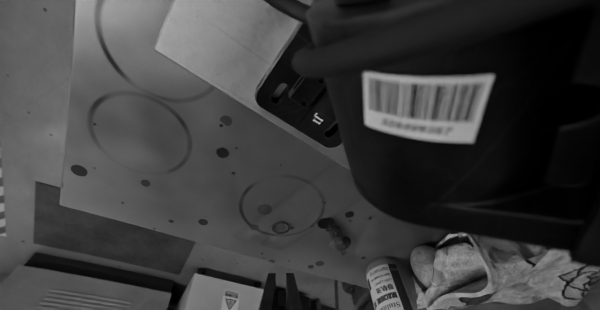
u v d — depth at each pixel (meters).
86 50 0.190
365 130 0.067
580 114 0.054
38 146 1.214
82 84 0.203
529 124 0.052
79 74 0.199
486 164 0.058
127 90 0.207
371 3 0.055
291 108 0.193
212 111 0.220
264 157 0.249
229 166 0.252
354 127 0.070
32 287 1.464
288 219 0.297
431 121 0.055
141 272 1.783
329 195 0.280
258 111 0.204
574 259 0.059
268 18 0.168
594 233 0.052
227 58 0.181
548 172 0.061
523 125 0.052
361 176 0.083
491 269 0.249
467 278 0.293
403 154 0.064
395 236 0.323
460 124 0.053
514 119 0.052
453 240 0.317
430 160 0.061
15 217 1.448
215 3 0.162
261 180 0.264
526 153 0.057
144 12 0.178
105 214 0.279
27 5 0.915
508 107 0.050
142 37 0.186
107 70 0.198
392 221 0.308
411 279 0.380
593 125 0.052
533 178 0.061
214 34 0.172
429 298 0.302
